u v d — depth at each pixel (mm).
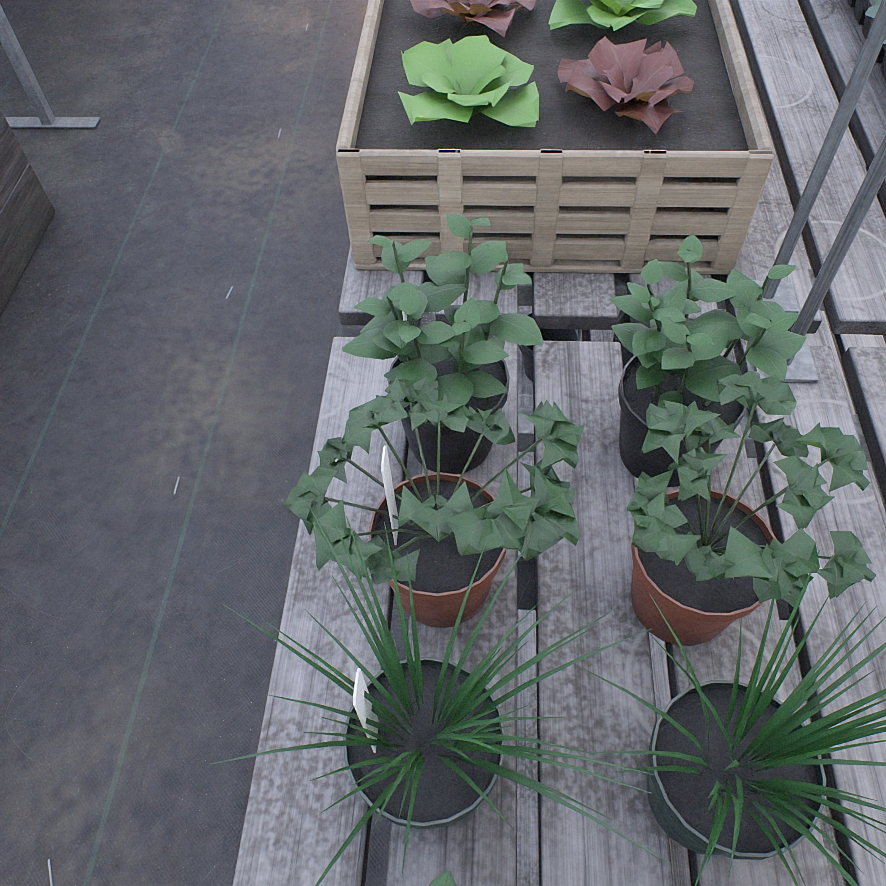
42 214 2030
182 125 2304
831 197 799
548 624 548
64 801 1244
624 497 605
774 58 949
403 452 637
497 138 696
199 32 2608
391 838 475
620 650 536
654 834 471
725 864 460
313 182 2128
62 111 2367
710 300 516
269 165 2177
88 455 1631
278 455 1615
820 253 753
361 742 399
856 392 667
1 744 1299
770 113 897
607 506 601
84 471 1608
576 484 613
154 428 1666
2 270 1871
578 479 616
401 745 429
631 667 529
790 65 939
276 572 1462
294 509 447
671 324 474
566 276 746
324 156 2193
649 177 655
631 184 666
